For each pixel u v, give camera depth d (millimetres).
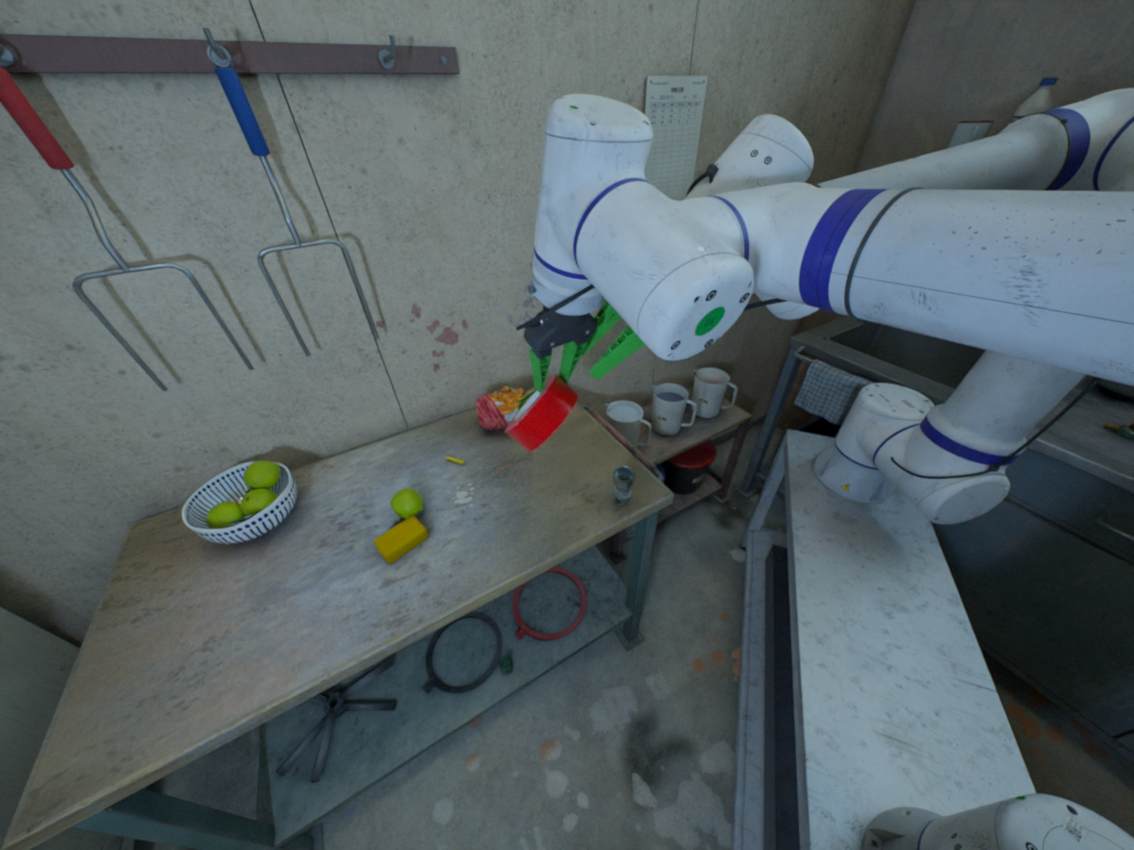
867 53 1316
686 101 1078
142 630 721
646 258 305
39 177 619
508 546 835
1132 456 911
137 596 774
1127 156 552
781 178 458
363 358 1013
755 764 1034
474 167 913
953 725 685
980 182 607
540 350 525
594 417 1286
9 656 856
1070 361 231
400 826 1070
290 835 910
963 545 1201
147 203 690
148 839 667
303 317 898
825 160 1482
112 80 606
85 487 860
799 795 653
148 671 665
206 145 689
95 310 665
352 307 938
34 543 867
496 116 882
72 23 565
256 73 675
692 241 296
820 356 1371
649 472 992
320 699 1092
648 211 318
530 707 1275
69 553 911
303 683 643
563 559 834
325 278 880
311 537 871
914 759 652
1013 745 661
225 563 826
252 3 634
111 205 671
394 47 670
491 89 852
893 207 284
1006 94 1205
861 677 747
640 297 311
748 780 1009
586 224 347
